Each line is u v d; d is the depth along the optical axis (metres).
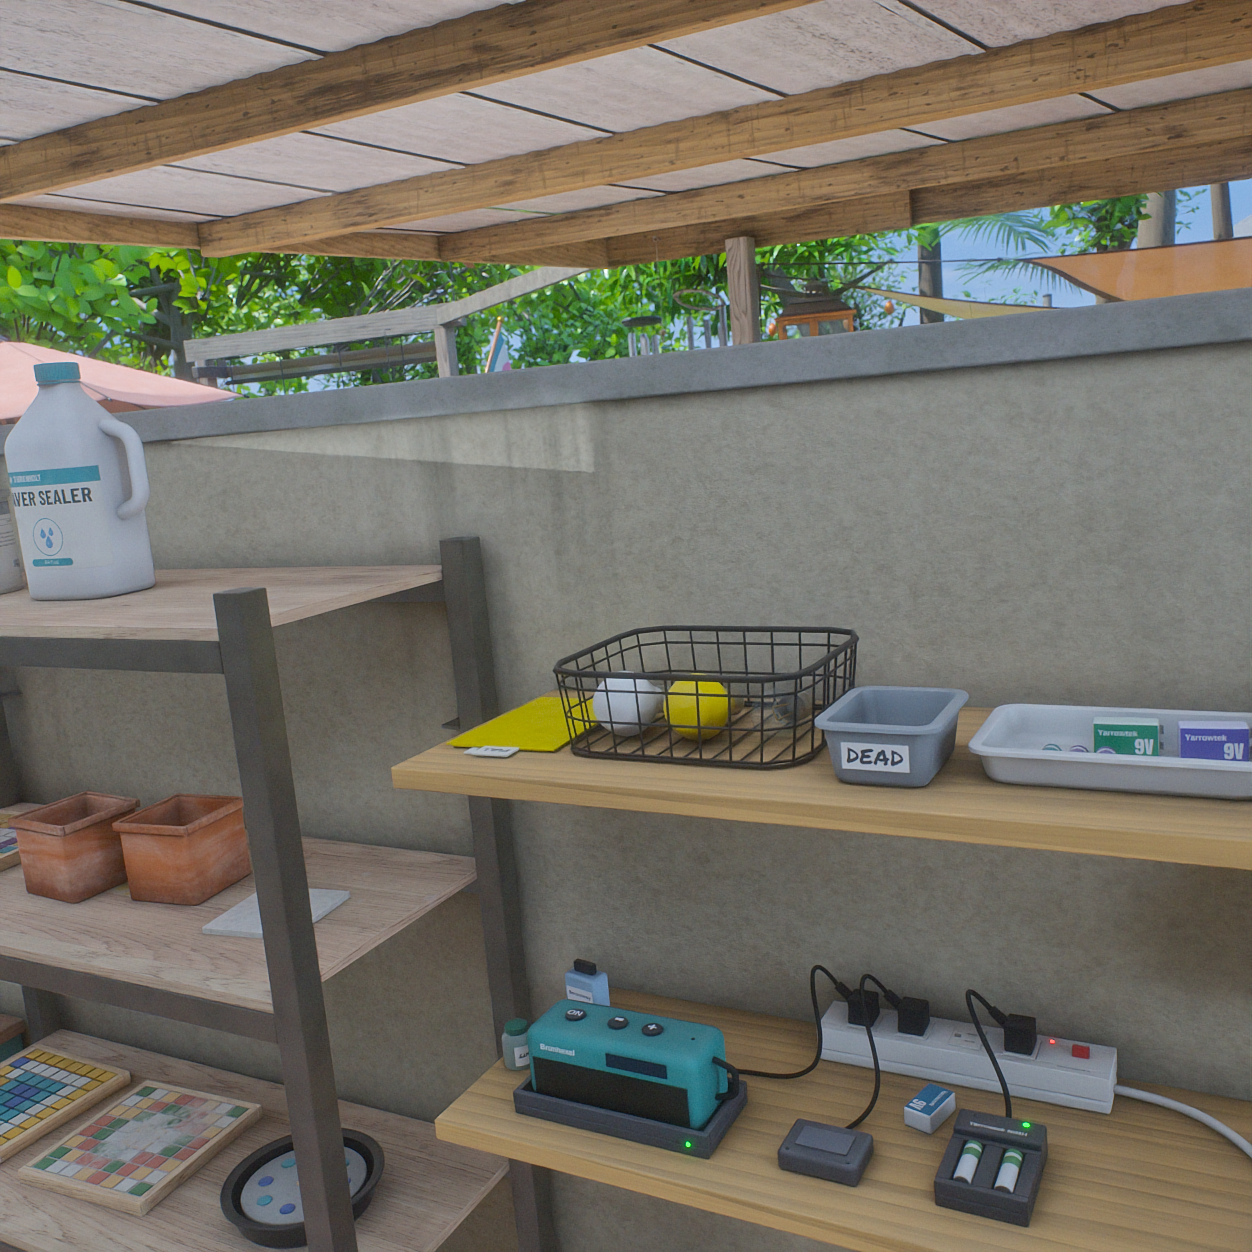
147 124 2.595
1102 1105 1.027
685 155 2.985
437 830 1.408
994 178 4.448
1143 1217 0.903
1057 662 1.037
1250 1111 1.018
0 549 1.397
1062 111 3.328
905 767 0.864
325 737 1.464
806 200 3.834
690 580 1.188
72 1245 1.320
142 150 2.617
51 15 2.054
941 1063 1.089
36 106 2.547
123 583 1.285
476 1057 1.449
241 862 1.365
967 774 0.896
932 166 3.636
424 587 1.317
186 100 2.532
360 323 7.410
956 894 1.122
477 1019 1.436
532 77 2.562
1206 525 0.962
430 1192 1.353
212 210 3.632
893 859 1.144
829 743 0.893
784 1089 1.106
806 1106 1.077
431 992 1.463
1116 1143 0.991
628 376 1.163
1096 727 0.896
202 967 1.148
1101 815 0.792
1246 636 0.964
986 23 2.442
